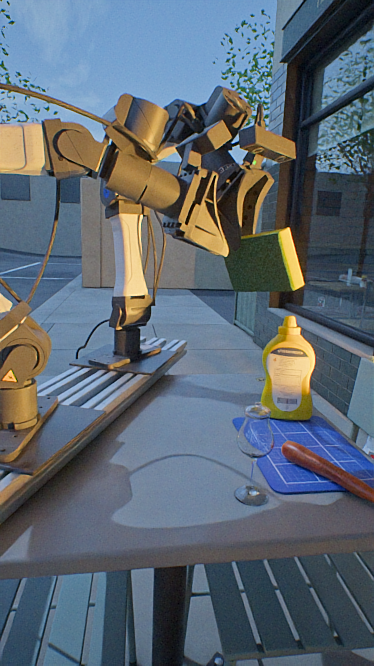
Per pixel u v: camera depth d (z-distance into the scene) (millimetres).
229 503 532
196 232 617
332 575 794
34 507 509
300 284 643
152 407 827
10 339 559
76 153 525
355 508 531
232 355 4056
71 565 436
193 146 591
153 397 879
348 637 669
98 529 475
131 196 577
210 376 1031
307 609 718
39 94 474
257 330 4490
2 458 519
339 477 566
